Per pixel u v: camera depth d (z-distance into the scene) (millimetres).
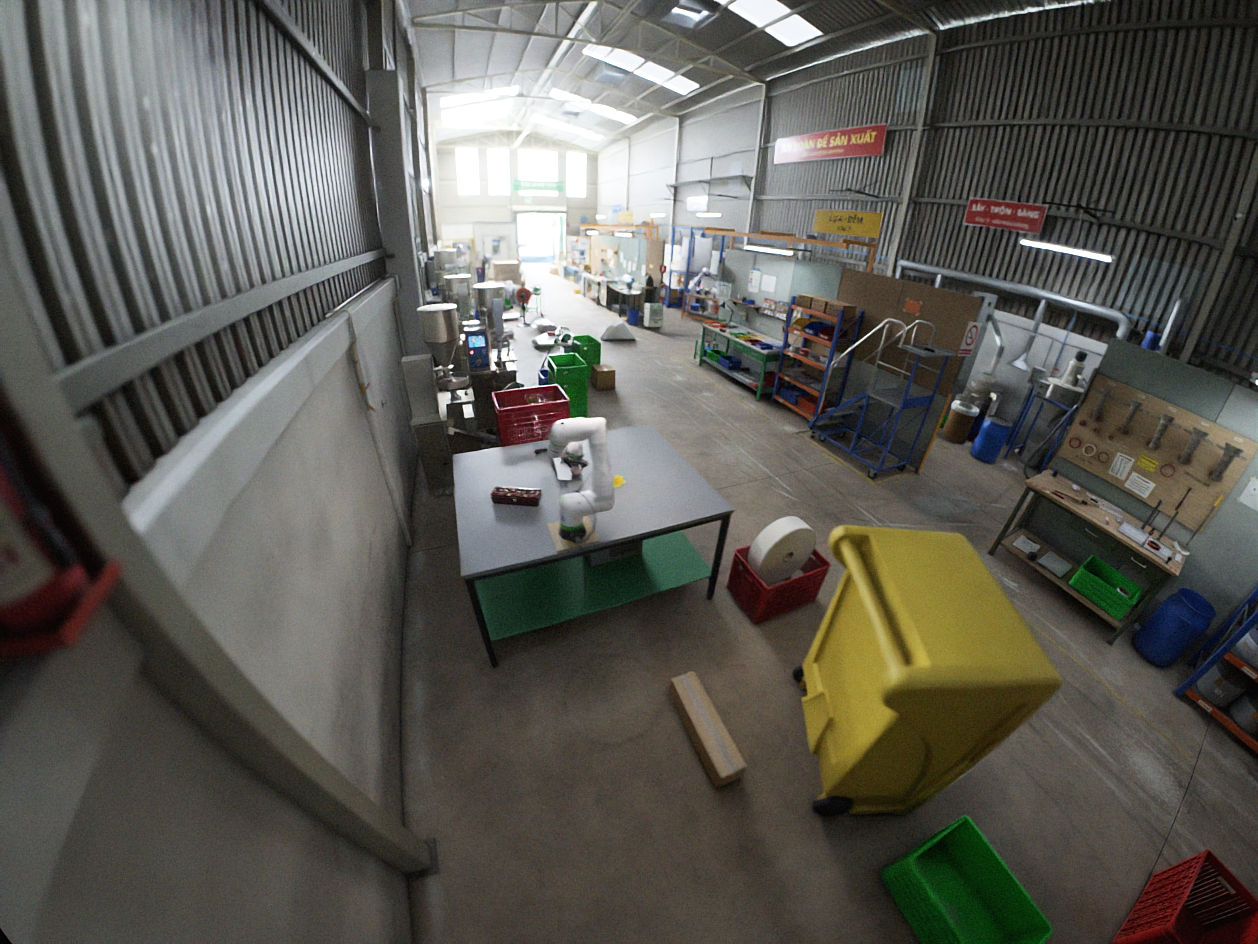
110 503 475
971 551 1645
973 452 5349
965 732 1280
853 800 1726
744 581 2895
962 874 1428
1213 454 2092
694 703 2160
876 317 4984
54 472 371
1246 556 1902
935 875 1447
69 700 350
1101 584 2672
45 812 252
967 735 1292
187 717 633
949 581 1492
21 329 317
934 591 1448
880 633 1334
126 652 486
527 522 2372
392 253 4120
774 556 2801
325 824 1005
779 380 6670
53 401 375
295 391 1436
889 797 1676
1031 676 1097
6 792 214
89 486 434
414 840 1404
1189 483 2270
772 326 6878
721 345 8402
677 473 2929
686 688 2239
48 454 363
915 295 4418
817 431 5359
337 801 966
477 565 2047
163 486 707
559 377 5131
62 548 351
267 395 1202
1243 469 1902
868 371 5263
